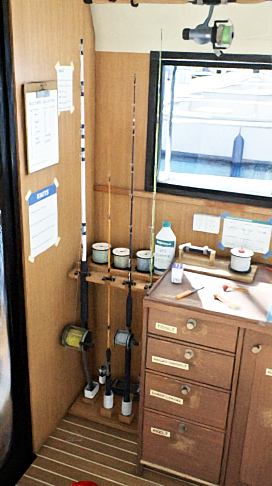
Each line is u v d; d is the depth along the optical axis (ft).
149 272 7.612
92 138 7.596
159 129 7.240
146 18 6.686
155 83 7.027
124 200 7.841
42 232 6.633
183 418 6.588
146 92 7.131
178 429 6.590
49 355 7.444
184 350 6.218
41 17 5.813
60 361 7.837
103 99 7.407
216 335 5.977
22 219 6.151
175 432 6.715
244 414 6.202
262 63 6.463
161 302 6.069
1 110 5.488
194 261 7.153
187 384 6.376
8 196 5.881
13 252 6.178
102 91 7.371
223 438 6.453
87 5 6.779
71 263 7.628
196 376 6.283
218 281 6.699
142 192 7.630
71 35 6.514
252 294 6.375
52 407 7.840
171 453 6.867
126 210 7.888
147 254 7.658
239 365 6.001
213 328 5.960
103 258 7.846
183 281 6.665
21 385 6.915
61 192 6.961
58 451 7.616
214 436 6.495
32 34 5.701
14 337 6.531
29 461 7.393
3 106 5.510
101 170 7.814
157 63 6.930
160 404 6.649
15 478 7.095
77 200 7.466
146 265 7.590
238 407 6.200
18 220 6.099
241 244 7.365
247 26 6.294
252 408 6.139
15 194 5.946
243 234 7.302
